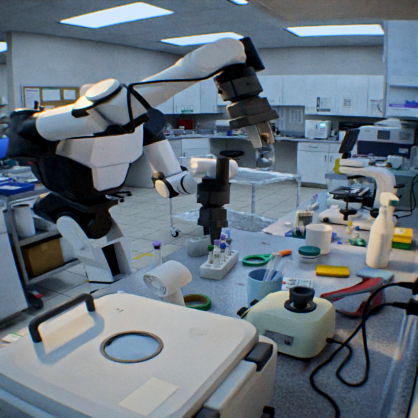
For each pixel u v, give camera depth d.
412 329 0.539
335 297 0.725
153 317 0.460
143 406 0.304
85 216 1.194
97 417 0.289
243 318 0.652
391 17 0.574
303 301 0.607
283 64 5.857
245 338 0.415
